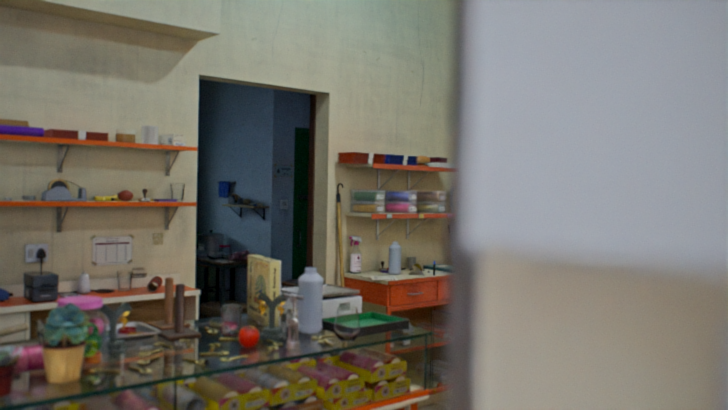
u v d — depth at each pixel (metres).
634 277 0.276
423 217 4.661
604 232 0.202
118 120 3.549
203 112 7.428
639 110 0.194
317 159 4.560
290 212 6.510
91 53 3.448
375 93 4.720
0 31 3.173
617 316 0.282
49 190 3.199
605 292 0.286
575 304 0.297
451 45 5.217
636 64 0.195
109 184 3.528
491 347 0.332
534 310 0.313
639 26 0.194
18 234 3.250
